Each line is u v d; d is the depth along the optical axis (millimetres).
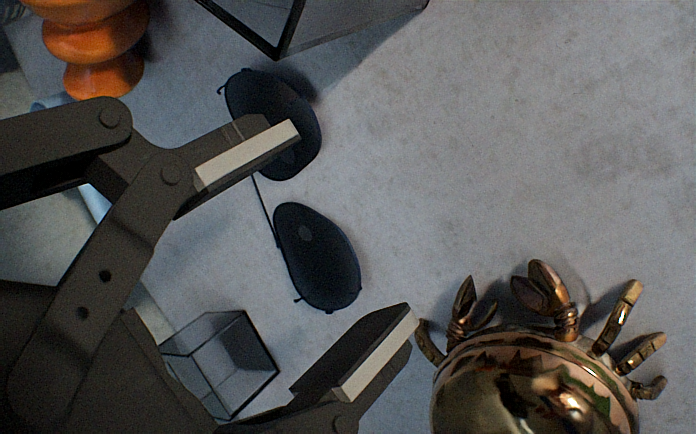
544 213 192
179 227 338
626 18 145
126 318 107
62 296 93
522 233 201
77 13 205
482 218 208
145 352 107
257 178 273
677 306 173
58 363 86
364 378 139
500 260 212
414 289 245
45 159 104
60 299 92
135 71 272
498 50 176
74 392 86
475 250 217
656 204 164
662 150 156
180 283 370
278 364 341
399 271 245
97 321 96
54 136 107
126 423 97
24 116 103
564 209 186
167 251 361
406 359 155
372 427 314
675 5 134
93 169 122
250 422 134
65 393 85
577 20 155
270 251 293
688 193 155
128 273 103
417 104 203
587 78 162
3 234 392
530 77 173
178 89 280
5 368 86
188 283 363
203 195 131
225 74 255
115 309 99
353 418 131
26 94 442
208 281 345
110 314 98
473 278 223
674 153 154
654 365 188
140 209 115
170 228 345
